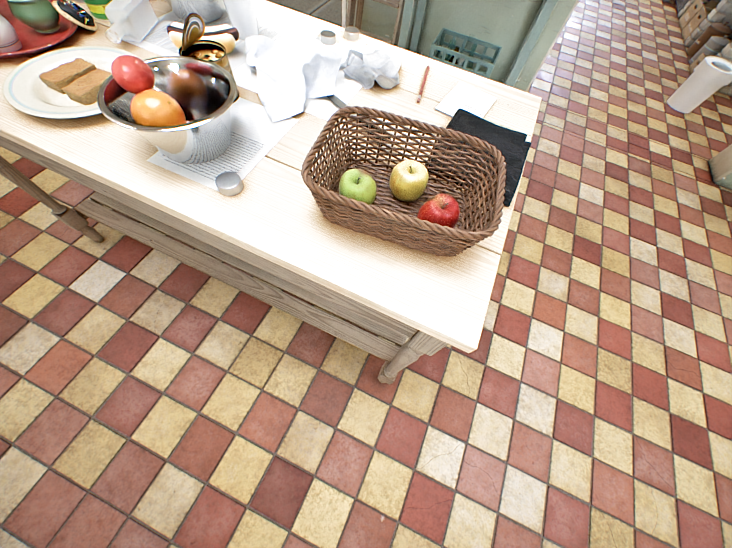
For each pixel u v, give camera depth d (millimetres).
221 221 455
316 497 922
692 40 2877
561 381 1182
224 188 464
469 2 1702
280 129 569
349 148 518
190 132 431
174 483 901
